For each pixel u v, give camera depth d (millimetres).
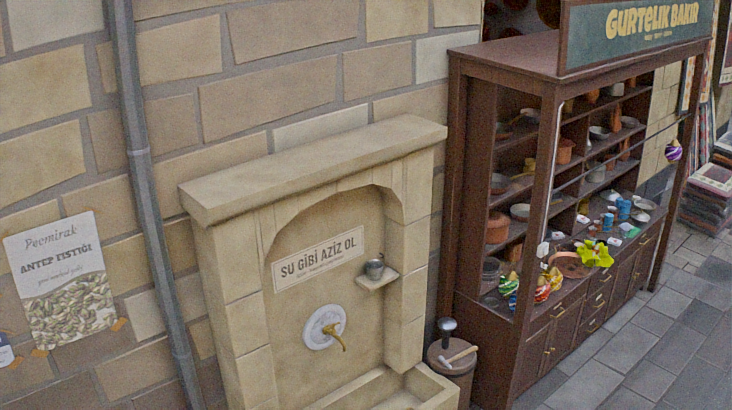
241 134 2244
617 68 2765
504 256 3694
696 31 3398
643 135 4275
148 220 2001
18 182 1706
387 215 2816
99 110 1829
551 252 3804
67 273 1927
